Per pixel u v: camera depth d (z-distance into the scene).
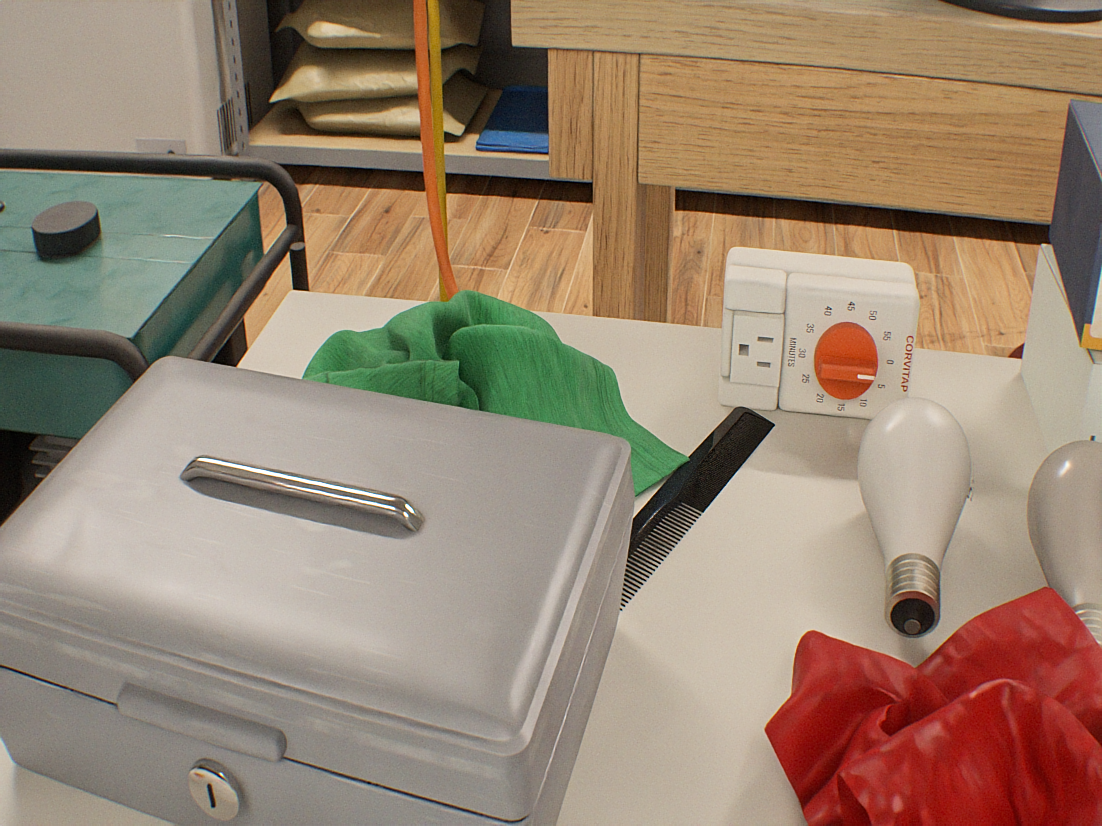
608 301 0.988
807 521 0.587
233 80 2.903
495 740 0.364
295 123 3.085
